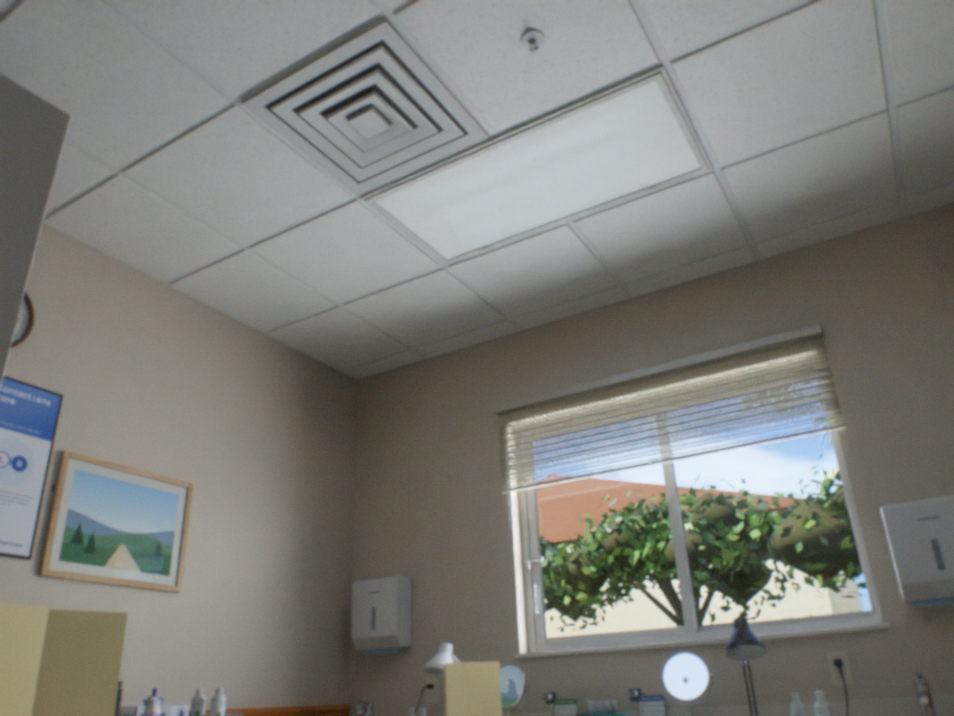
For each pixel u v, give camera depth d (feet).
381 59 7.155
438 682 11.277
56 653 6.737
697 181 9.124
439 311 11.976
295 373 12.950
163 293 10.853
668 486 10.789
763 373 10.220
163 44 6.916
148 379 10.250
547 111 7.965
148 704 7.241
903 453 9.031
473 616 11.369
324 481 12.899
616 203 9.466
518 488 11.578
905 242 9.890
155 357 10.446
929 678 8.088
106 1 6.442
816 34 7.058
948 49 7.251
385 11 6.702
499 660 10.892
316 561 12.225
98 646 6.944
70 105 7.527
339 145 8.214
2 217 1.927
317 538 12.386
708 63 7.371
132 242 9.845
